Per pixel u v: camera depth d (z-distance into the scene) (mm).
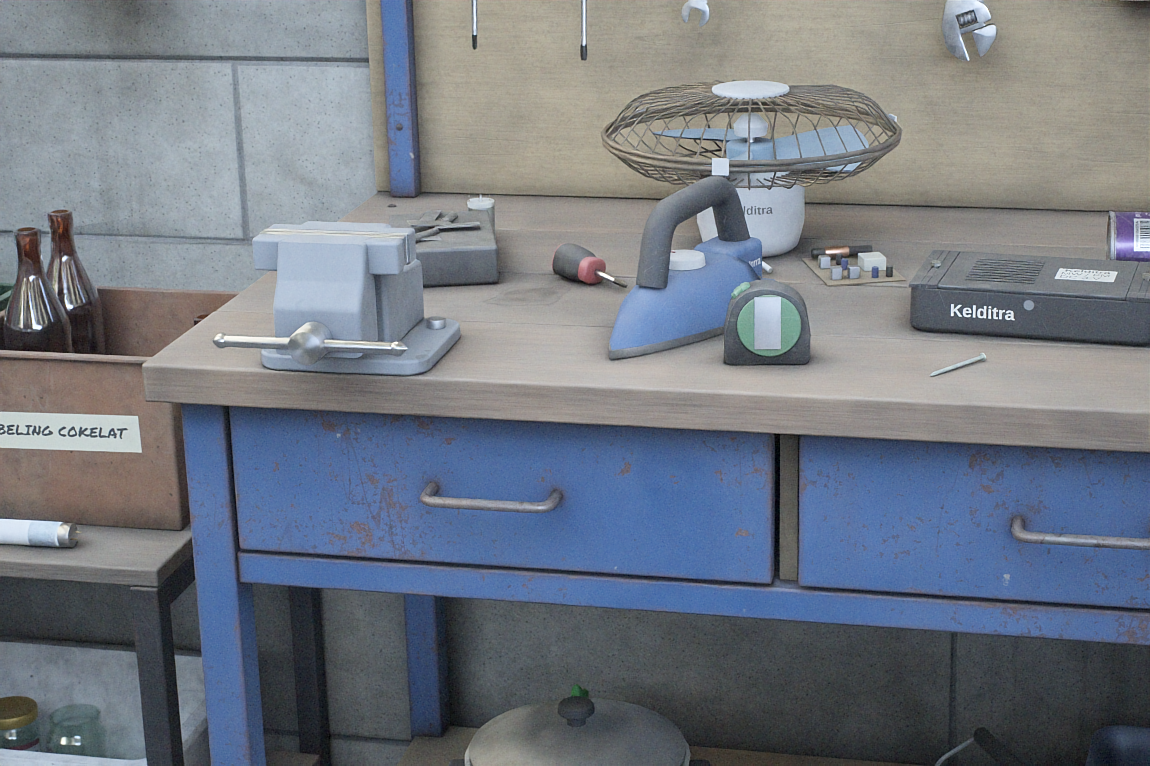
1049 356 1871
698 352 1907
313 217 2581
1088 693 2543
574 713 2267
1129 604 1814
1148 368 1833
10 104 2625
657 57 2405
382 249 1813
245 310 2071
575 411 1839
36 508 2362
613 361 1889
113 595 2798
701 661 2643
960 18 2273
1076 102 2319
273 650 2770
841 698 2616
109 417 2308
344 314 1805
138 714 2701
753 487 1857
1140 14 2278
